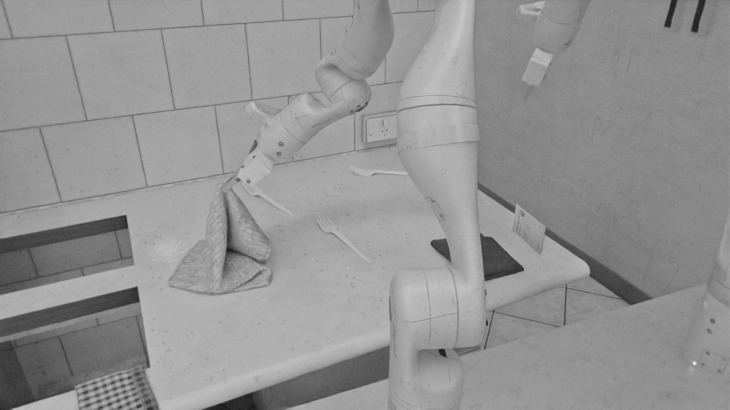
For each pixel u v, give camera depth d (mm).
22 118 1223
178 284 1035
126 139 1344
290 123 898
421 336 567
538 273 1097
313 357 887
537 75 965
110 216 1293
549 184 2782
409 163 588
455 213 577
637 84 2196
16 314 970
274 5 1363
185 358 876
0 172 1251
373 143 1675
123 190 1395
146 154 1381
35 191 1302
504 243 1199
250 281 1052
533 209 2934
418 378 600
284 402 1027
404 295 567
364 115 1605
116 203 1352
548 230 2840
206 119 1411
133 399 790
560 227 2770
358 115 1609
